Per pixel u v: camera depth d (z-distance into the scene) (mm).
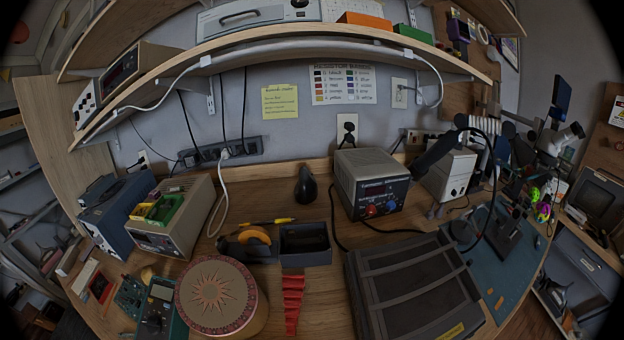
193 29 314
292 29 180
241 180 589
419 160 337
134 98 217
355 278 210
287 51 315
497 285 119
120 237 217
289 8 168
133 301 123
